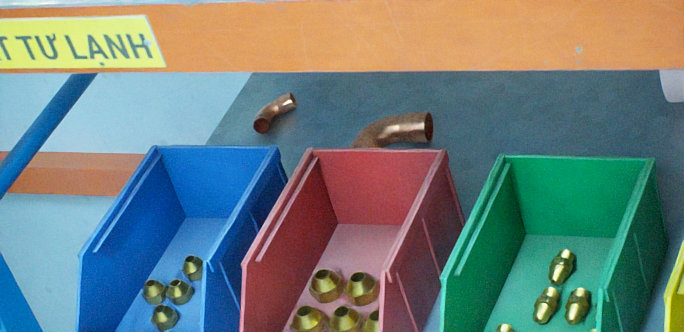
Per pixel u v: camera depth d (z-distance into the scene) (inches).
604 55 30.32
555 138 47.75
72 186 69.33
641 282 40.59
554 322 41.37
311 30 32.60
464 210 46.25
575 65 30.73
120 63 35.18
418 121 48.77
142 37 34.40
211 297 43.06
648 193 40.59
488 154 48.03
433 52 31.81
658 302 41.13
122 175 67.63
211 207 48.77
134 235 46.90
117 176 67.79
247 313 42.29
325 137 51.09
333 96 52.83
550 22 30.27
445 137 49.31
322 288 44.22
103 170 67.87
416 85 51.99
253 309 42.58
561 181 42.66
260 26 33.04
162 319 45.23
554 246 43.70
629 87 48.73
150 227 47.67
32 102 68.48
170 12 33.71
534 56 30.95
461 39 31.33
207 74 63.51
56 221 73.35
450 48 31.58
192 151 47.42
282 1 32.39
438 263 43.43
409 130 48.85
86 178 68.63
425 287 42.82
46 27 35.28
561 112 48.68
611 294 38.08
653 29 29.52
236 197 48.07
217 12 33.22
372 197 45.91
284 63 33.48
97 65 35.49
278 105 52.45
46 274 76.35
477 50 31.37
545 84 50.06
